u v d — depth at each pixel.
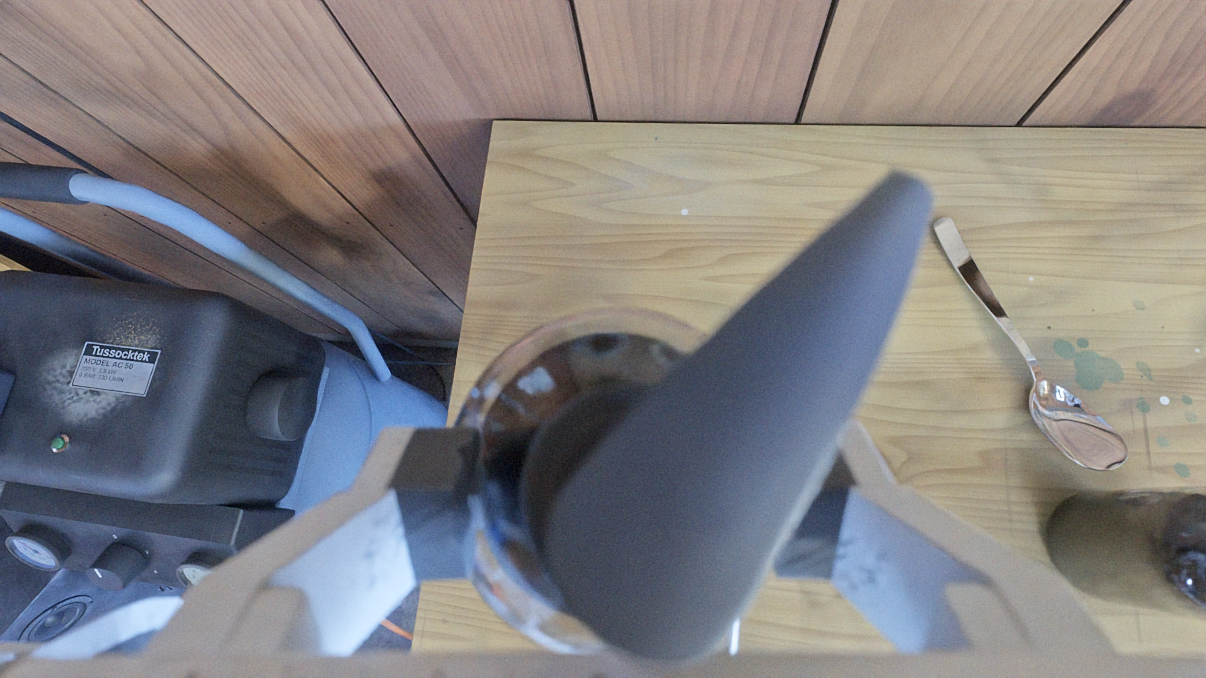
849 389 0.052
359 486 0.088
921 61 0.461
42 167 0.514
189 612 0.069
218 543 0.638
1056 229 0.493
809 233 0.513
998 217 0.500
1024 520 0.440
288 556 0.076
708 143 0.544
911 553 0.079
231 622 0.068
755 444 0.051
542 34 0.468
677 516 0.050
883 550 0.084
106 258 0.732
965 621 0.066
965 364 0.472
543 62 0.497
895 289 0.055
